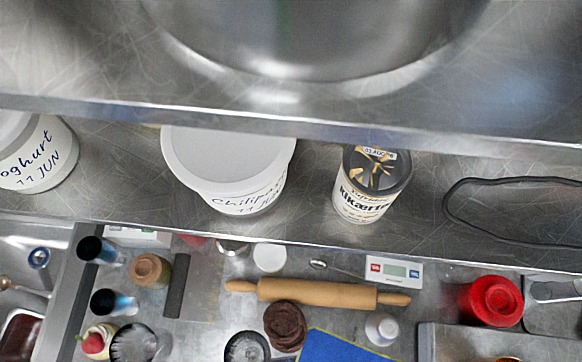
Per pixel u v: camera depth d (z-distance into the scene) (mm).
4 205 498
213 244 941
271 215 489
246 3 153
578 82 203
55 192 504
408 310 880
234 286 865
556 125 193
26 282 1207
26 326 1135
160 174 512
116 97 203
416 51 189
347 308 883
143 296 898
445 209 482
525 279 902
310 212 490
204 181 366
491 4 223
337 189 450
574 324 864
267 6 152
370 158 400
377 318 823
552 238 474
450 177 505
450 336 762
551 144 191
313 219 487
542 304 881
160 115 209
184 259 908
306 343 855
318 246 476
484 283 813
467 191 498
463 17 185
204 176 369
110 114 215
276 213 490
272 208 493
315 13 153
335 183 467
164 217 490
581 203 490
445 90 202
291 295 844
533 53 210
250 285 867
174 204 496
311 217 488
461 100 199
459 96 200
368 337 859
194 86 205
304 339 807
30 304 1183
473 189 499
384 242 475
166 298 879
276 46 173
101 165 518
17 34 219
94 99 203
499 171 507
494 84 203
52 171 480
